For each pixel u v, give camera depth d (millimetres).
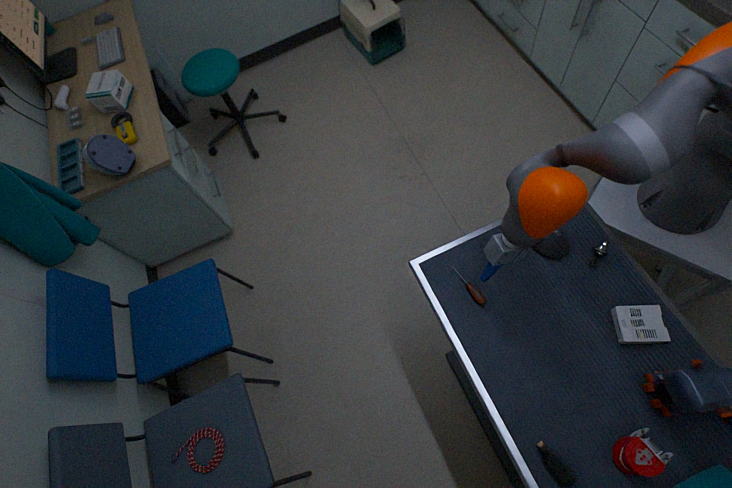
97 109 1923
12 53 1766
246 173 2569
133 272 2128
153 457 1491
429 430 1793
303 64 2908
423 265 1252
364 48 2706
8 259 1411
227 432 1487
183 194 1935
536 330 1119
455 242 1272
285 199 2437
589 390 1038
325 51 2929
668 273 1780
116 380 1649
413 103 2594
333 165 2487
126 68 2019
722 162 1110
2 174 1296
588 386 1042
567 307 1132
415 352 1944
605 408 1016
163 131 1804
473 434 1759
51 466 1176
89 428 1319
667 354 1045
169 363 1635
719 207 1200
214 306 1710
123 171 1659
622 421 999
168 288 1782
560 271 1177
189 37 2638
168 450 1493
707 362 1025
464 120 2475
